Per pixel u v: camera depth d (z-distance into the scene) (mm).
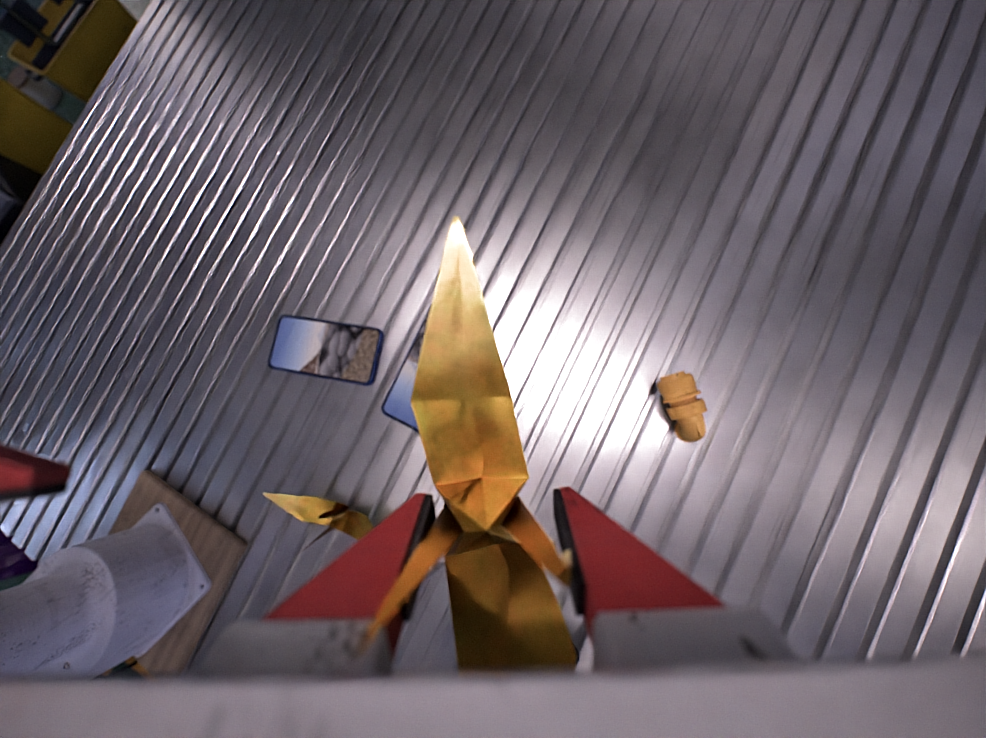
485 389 95
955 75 342
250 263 450
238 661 50
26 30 1332
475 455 99
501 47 437
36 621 277
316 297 425
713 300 348
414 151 434
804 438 316
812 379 324
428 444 97
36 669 281
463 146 424
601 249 375
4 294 519
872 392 313
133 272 481
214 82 514
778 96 369
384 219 426
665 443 346
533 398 363
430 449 97
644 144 398
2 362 499
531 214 395
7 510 460
